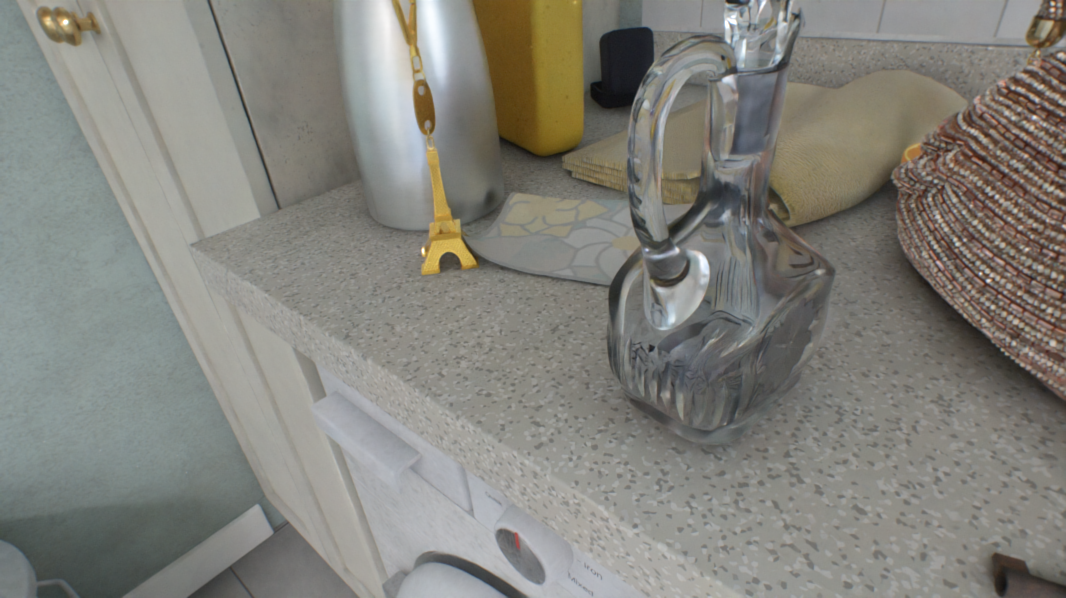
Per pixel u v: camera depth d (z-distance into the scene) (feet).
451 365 0.981
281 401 2.631
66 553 3.286
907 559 0.634
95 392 3.130
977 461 0.735
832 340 0.958
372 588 3.208
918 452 0.753
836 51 2.042
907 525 0.668
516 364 0.970
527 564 1.149
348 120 1.369
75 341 2.983
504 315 1.096
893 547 0.647
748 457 0.768
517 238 1.345
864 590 0.609
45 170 2.675
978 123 0.890
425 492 1.606
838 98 1.573
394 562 2.213
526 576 1.181
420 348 1.028
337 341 1.073
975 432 0.774
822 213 1.269
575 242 1.306
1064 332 0.715
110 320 3.072
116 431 3.274
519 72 1.710
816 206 1.254
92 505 3.307
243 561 4.114
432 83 1.251
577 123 1.753
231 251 1.425
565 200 1.455
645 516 0.704
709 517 0.697
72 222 2.813
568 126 1.743
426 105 1.120
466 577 1.595
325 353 1.149
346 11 1.213
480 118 1.356
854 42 1.994
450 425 0.906
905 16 1.899
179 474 3.637
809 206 1.244
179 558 3.809
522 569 1.178
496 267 1.254
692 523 0.691
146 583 3.675
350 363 1.080
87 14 1.836
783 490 0.721
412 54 1.059
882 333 0.964
